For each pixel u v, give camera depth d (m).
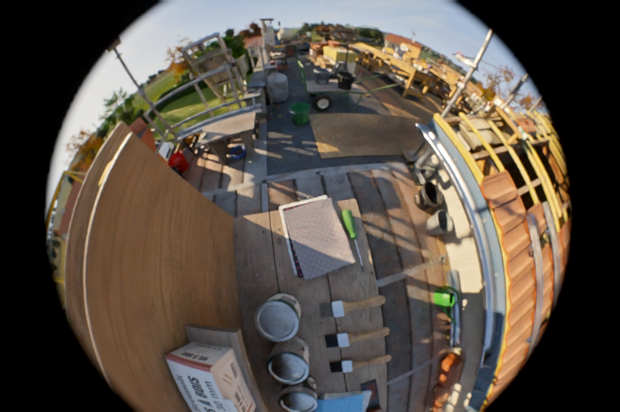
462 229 1.011
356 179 1.536
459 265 1.038
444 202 1.236
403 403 0.569
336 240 0.454
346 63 2.146
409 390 0.652
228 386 0.096
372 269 0.429
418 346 0.886
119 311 0.058
